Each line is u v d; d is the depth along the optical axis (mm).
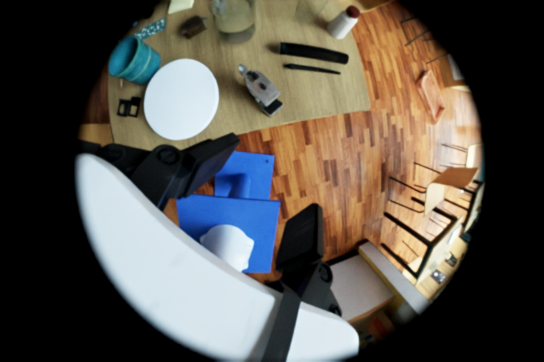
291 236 86
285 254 76
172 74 266
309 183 1245
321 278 56
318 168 1228
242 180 958
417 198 1457
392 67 1127
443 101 1340
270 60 330
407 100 1232
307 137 1155
